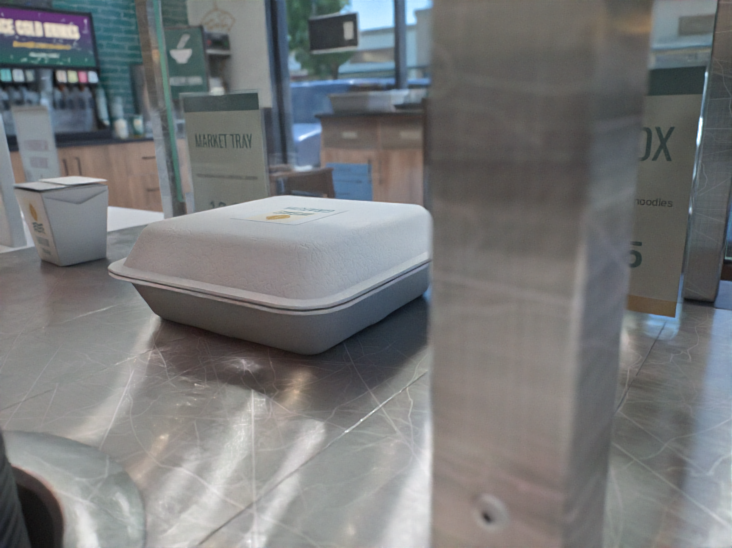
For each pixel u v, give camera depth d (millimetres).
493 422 142
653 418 304
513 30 116
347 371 370
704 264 466
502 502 147
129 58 4997
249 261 387
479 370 141
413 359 384
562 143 116
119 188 4255
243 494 254
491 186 127
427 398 332
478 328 138
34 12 3696
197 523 237
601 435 156
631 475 258
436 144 133
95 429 311
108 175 4172
